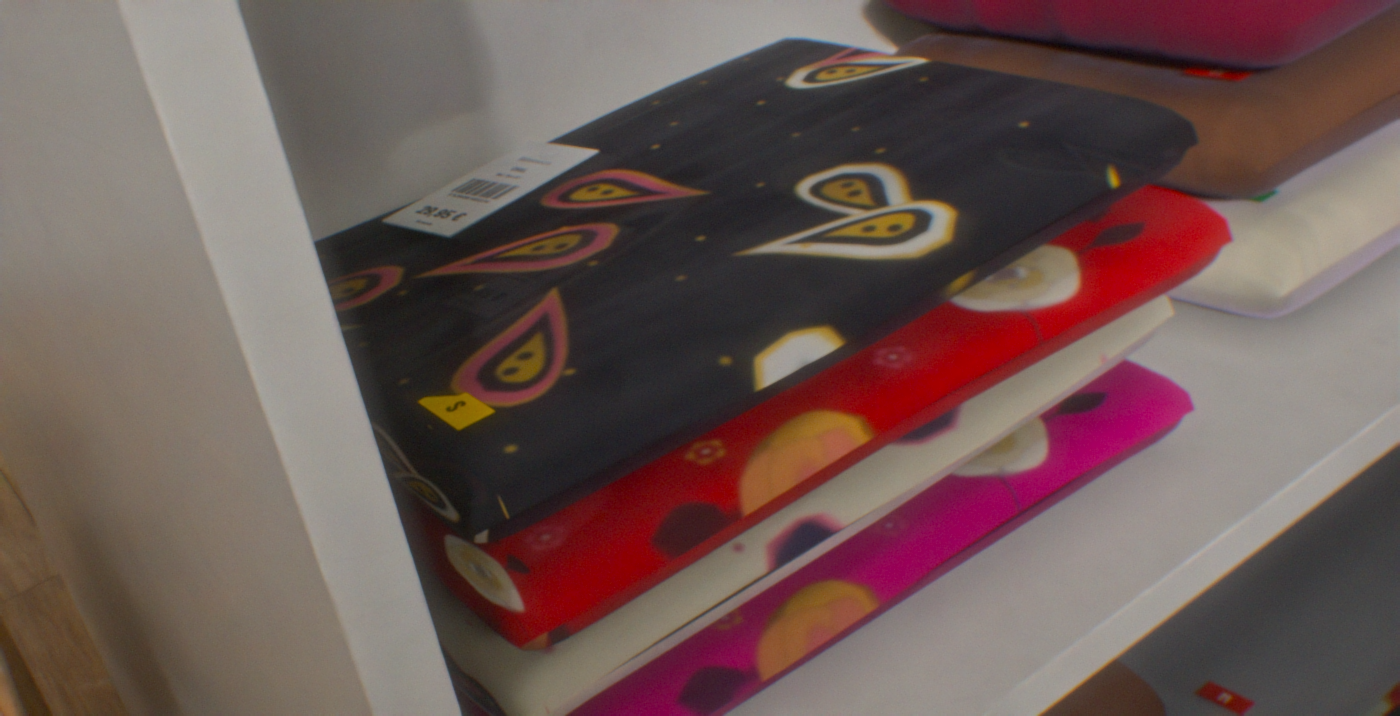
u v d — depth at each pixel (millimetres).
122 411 376
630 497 379
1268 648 692
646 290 414
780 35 670
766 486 382
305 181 561
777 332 381
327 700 305
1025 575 447
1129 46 531
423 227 482
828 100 523
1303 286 519
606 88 625
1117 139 438
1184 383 519
